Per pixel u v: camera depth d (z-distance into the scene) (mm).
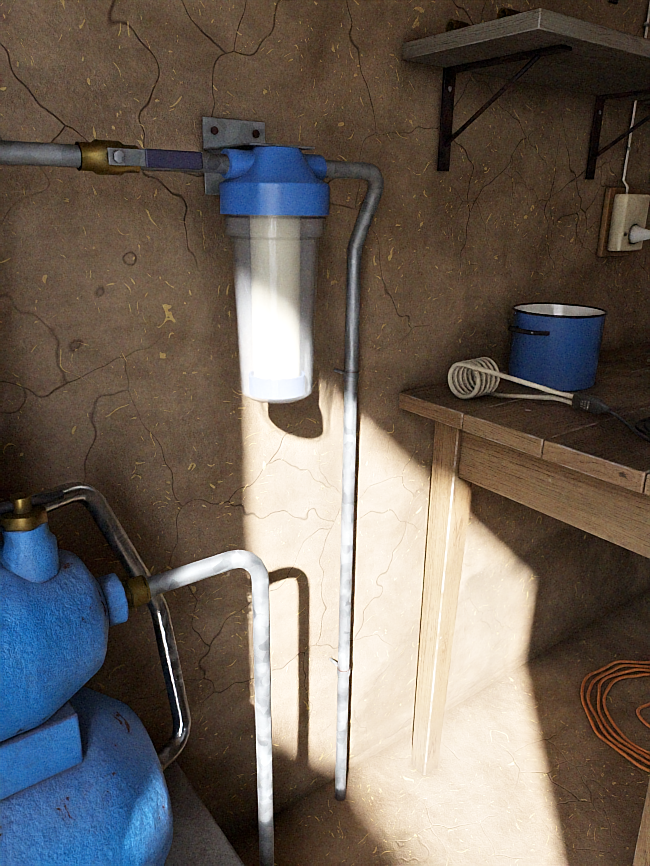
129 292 821
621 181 1374
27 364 772
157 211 815
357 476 1145
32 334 767
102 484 868
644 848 952
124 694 979
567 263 1339
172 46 774
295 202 743
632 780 1345
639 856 962
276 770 1228
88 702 700
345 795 1297
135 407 867
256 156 753
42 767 608
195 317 883
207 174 835
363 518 1182
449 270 1145
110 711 712
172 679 806
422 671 1290
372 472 1165
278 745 1212
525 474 1011
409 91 993
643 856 956
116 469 874
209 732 1101
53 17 695
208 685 1072
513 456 1023
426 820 1251
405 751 1409
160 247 829
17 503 571
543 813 1269
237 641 1083
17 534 570
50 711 591
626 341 1557
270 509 1049
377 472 1172
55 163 640
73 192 752
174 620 997
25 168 717
